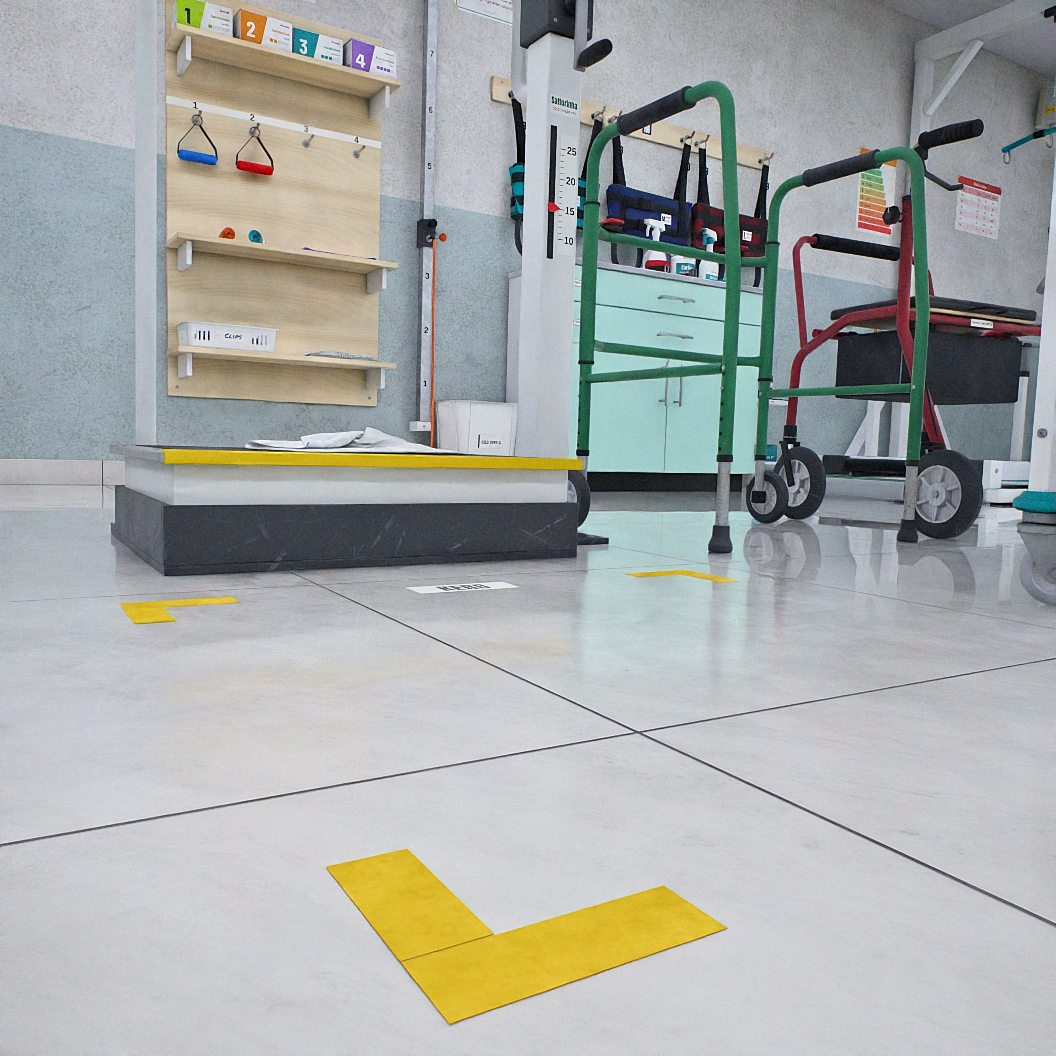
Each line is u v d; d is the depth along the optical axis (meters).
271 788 0.433
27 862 0.351
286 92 3.083
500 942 0.304
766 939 0.312
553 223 1.528
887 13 4.624
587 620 0.879
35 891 0.329
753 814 0.420
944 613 0.983
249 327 2.917
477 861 0.364
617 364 3.412
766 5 4.194
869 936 0.316
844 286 4.648
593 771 0.469
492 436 3.372
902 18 4.686
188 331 2.833
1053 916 0.334
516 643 0.767
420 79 3.348
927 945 0.311
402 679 0.639
